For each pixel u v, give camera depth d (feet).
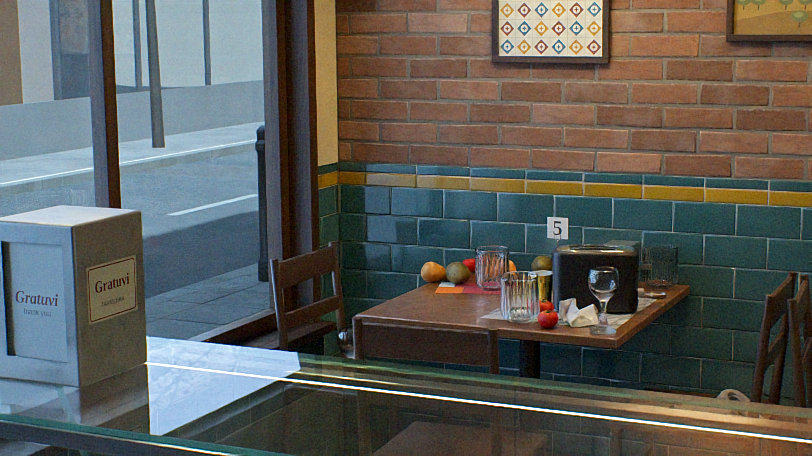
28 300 4.007
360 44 16.145
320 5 15.893
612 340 12.558
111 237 4.044
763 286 14.568
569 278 13.527
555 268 13.576
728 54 14.372
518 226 15.637
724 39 14.367
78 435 3.616
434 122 15.901
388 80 16.059
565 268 13.519
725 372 14.873
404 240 16.266
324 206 16.254
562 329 12.927
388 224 16.325
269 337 15.507
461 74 15.660
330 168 16.330
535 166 15.451
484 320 13.329
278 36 15.641
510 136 15.523
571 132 15.214
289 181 16.030
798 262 14.376
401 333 11.719
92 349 3.994
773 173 14.360
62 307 3.958
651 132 14.835
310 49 15.734
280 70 15.723
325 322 16.211
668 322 15.058
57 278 3.950
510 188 15.609
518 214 15.613
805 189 14.239
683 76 14.607
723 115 14.484
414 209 16.154
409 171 16.114
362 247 16.516
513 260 15.721
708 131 14.588
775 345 13.270
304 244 16.068
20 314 4.027
